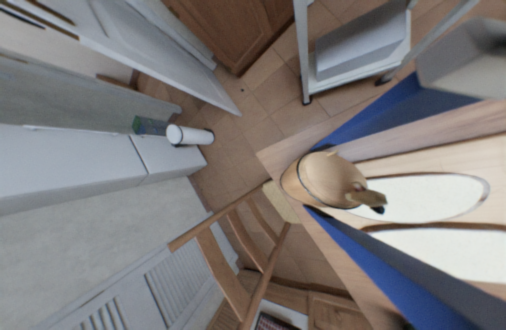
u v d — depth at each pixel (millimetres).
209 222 348
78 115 1150
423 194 135
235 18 628
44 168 607
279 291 1132
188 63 844
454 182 123
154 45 620
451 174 123
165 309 953
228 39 710
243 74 1050
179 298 1037
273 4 630
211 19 597
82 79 907
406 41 453
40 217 779
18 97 861
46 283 685
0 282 610
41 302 650
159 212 1261
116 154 861
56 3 331
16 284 632
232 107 1027
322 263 1024
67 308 684
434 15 528
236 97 1135
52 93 912
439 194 129
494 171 118
